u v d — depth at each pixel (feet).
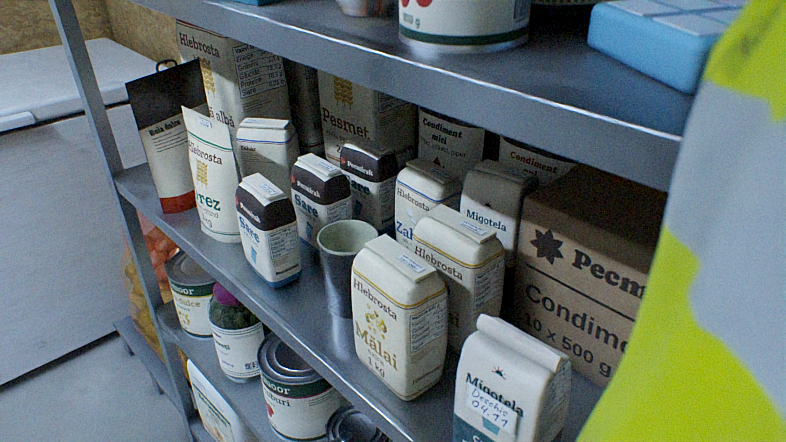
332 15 1.679
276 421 3.307
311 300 2.626
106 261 6.095
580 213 1.975
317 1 1.849
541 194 2.093
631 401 0.549
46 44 6.879
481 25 1.294
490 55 1.306
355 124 3.379
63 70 5.878
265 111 3.460
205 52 3.316
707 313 0.462
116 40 7.323
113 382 6.019
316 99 3.705
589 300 2.032
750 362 0.419
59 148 5.365
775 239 0.404
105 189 5.795
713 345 0.454
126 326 6.157
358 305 2.089
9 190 5.223
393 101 3.268
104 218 5.902
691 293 0.494
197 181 2.965
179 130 3.197
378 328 2.026
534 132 1.105
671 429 0.490
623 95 1.068
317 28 1.552
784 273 0.395
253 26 1.727
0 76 5.730
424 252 2.191
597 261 1.945
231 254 2.951
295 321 2.508
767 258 0.409
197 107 3.315
